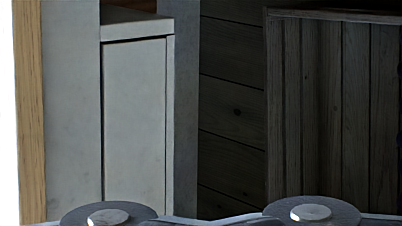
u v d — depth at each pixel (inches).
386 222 5.78
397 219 5.86
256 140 64.88
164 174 35.15
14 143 28.69
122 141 33.54
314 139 59.47
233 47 65.32
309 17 52.65
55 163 31.99
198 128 69.77
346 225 5.73
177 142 68.81
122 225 5.81
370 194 56.96
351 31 56.21
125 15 34.27
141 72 33.45
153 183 34.88
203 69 68.27
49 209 32.22
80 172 32.74
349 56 56.63
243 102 65.36
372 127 56.05
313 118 59.14
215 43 66.78
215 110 67.90
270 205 6.05
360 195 57.62
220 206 69.10
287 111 57.56
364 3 55.52
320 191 60.28
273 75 56.37
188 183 70.35
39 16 28.18
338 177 58.85
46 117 31.38
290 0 60.28
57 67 31.25
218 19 66.13
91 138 32.74
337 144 58.49
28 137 28.80
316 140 59.60
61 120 31.78
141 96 33.67
